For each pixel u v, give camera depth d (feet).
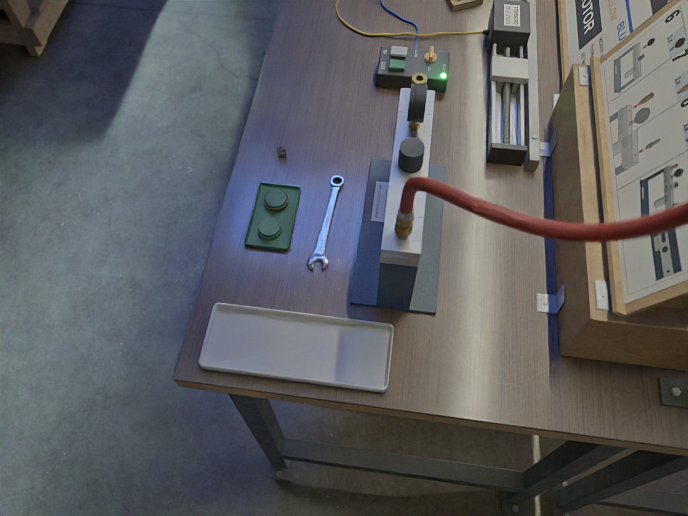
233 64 7.778
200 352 2.845
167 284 6.198
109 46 7.975
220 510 5.116
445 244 3.123
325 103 3.624
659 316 2.447
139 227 6.550
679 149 2.440
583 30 3.686
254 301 2.974
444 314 2.927
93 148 7.110
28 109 7.433
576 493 4.662
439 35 3.907
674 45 2.665
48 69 7.775
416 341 2.859
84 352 5.840
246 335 2.875
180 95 7.517
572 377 2.762
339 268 3.061
